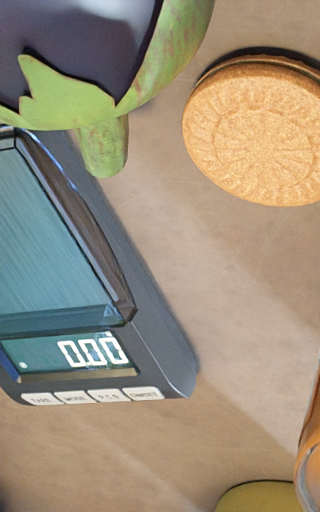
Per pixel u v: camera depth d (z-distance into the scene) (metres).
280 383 0.401
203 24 0.255
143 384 0.389
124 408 0.436
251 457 0.437
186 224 0.359
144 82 0.248
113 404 0.436
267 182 0.318
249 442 0.431
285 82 0.296
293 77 0.296
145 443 0.448
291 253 0.356
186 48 0.252
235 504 0.443
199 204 0.351
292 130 0.303
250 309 0.379
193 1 0.247
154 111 0.330
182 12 0.244
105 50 0.238
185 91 0.322
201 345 0.398
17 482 0.494
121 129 0.297
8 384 0.410
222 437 0.433
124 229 0.368
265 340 0.388
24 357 0.401
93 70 0.242
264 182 0.319
